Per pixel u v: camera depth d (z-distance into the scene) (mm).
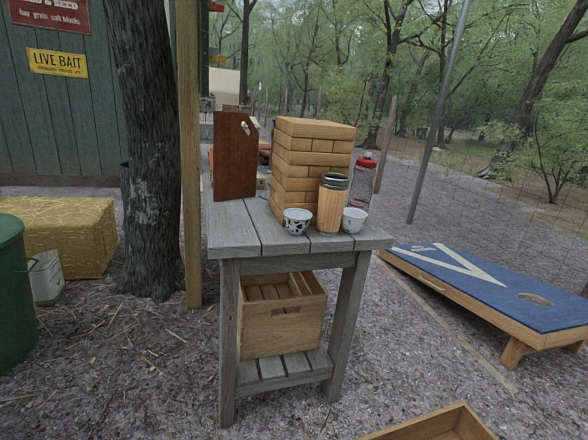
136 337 1406
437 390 1306
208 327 1513
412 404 1232
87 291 1668
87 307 1554
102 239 1803
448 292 1745
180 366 1286
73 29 2699
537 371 1464
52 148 2992
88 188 3169
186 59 1181
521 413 1244
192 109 1254
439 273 1878
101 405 1098
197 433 1044
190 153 1317
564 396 1344
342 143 855
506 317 1416
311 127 808
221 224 872
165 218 1529
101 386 1166
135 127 1319
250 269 861
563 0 7101
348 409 1183
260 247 785
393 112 3766
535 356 1558
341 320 1070
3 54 2630
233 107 14088
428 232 3017
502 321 1435
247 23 12350
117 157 3190
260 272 875
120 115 3055
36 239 1594
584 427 1213
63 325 1427
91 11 2693
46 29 2651
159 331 1455
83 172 3149
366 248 892
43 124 2898
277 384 1079
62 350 1298
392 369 1387
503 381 1382
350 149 869
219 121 950
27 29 2615
